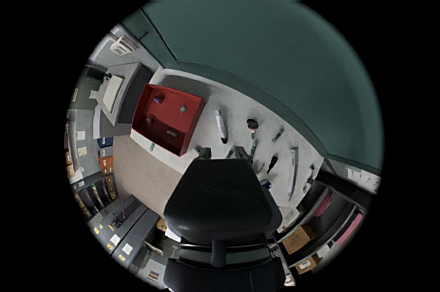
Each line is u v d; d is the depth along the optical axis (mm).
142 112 234
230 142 272
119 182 1274
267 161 284
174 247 1198
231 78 193
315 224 367
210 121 262
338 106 61
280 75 111
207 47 108
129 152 1185
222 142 271
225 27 55
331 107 78
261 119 265
